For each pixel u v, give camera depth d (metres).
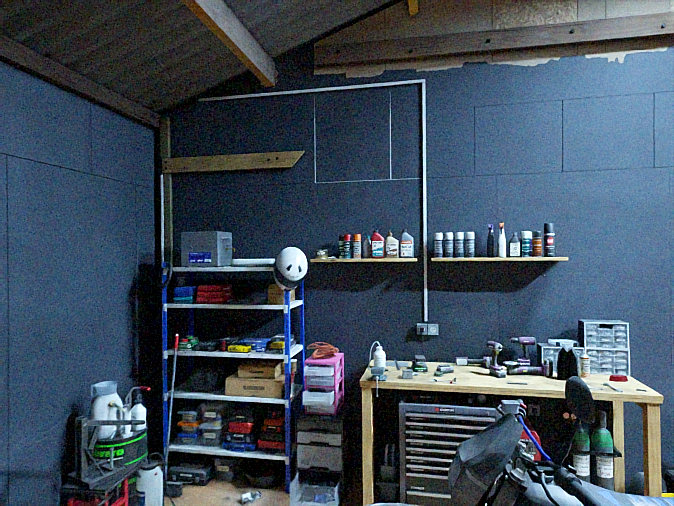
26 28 2.759
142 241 4.072
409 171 3.808
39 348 3.009
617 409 3.401
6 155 2.797
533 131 3.613
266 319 4.066
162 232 4.212
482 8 3.688
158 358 4.282
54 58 3.112
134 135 3.981
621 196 3.487
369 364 3.595
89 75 3.433
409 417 3.141
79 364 3.343
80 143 3.373
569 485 1.177
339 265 3.930
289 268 3.314
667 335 3.428
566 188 3.565
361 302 3.892
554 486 1.400
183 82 3.906
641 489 3.258
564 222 3.568
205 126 4.181
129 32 3.140
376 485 3.652
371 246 3.728
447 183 3.746
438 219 3.761
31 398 2.949
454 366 3.597
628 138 3.478
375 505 1.568
